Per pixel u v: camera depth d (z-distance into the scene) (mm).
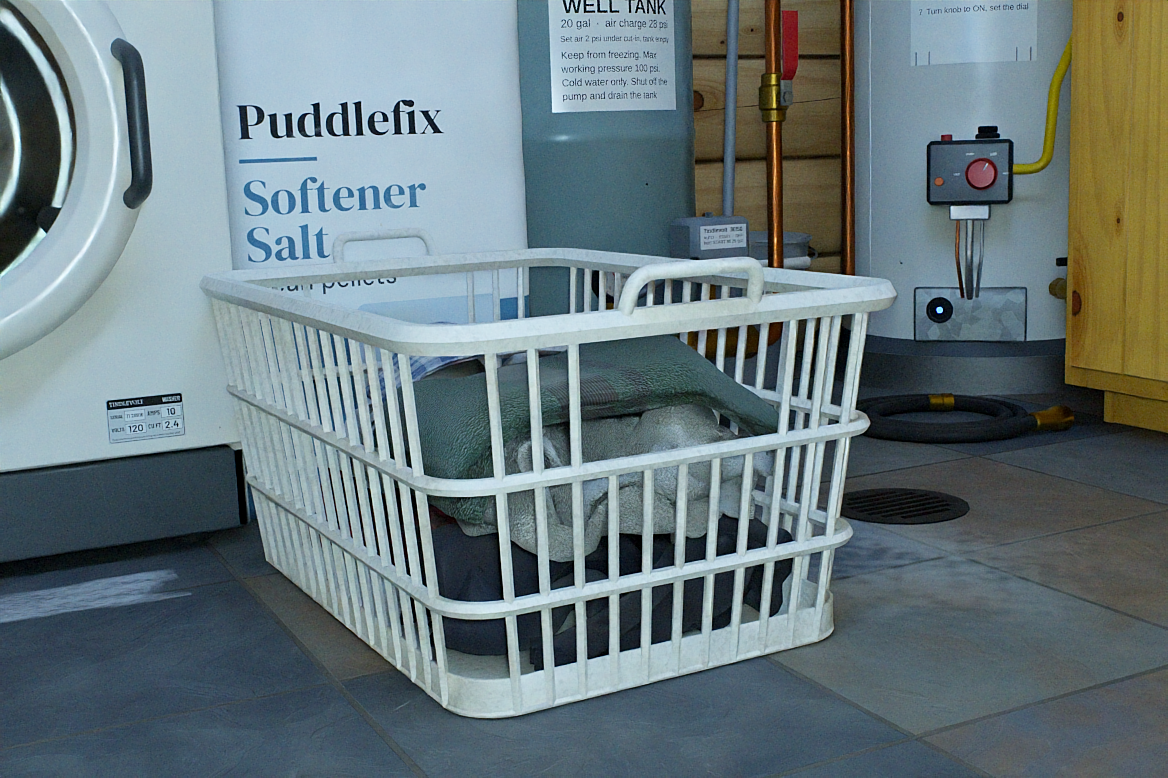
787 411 1042
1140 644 1087
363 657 1119
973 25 2106
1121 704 975
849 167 2225
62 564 1406
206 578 1343
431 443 1041
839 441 1077
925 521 1448
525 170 1884
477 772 905
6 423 1331
